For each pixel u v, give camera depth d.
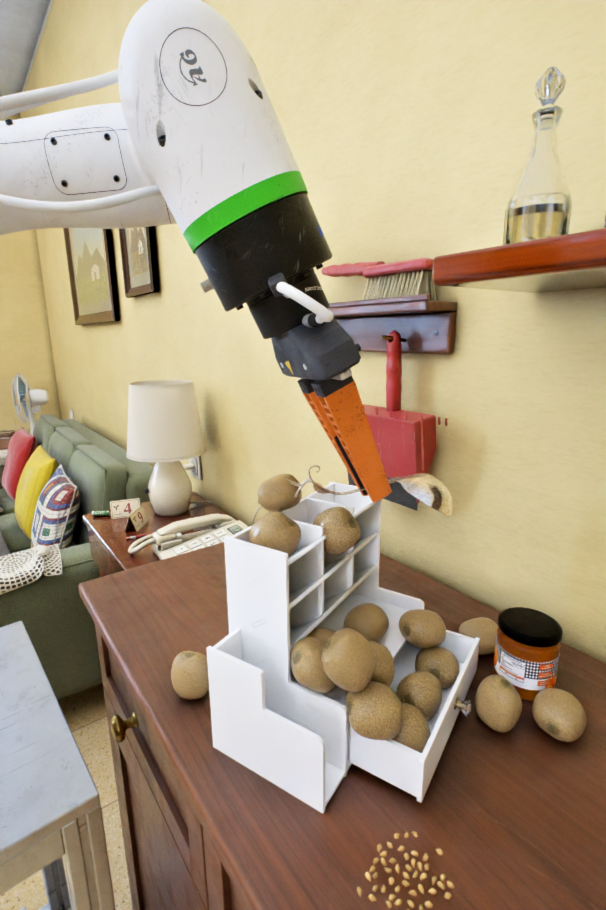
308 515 0.566
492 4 0.585
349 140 0.807
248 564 0.444
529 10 0.552
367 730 0.396
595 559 0.587
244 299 0.360
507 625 0.524
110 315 1.995
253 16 0.965
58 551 1.493
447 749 0.462
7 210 0.427
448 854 0.369
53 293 3.027
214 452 1.436
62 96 0.343
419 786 0.398
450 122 0.653
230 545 0.452
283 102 0.931
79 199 0.431
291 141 0.929
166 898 0.701
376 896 0.342
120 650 0.614
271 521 0.452
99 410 2.518
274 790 0.423
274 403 1.124
